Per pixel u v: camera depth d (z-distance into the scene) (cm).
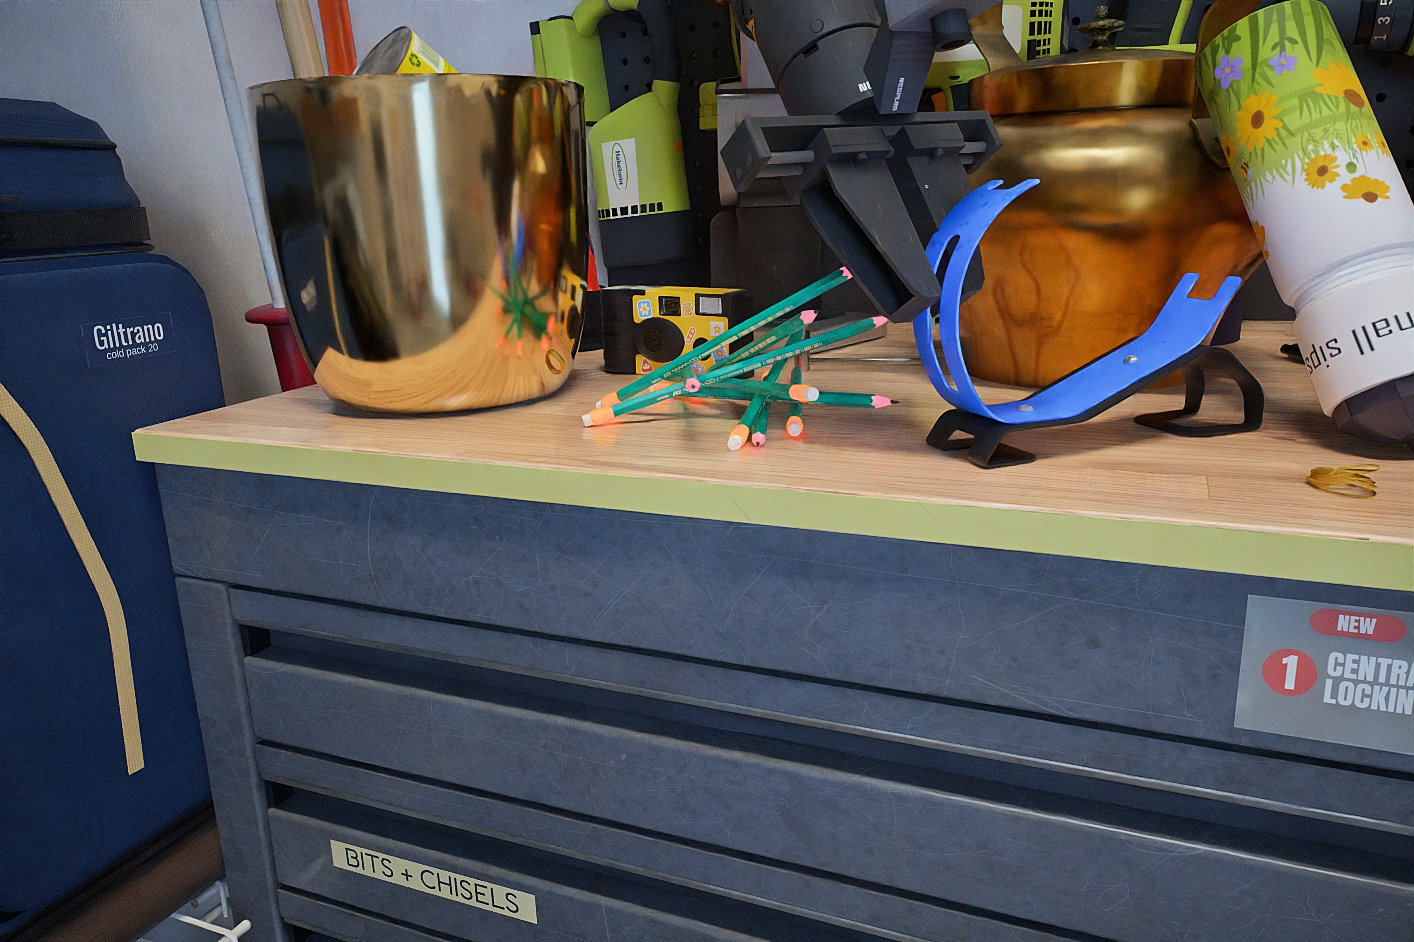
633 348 73.5
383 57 64.2
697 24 102.2
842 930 54.1
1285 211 48.7
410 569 56.7
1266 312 88.9
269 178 59.4
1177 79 58.4
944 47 44.4
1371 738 39.4
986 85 63.5
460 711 58.1
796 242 81.6
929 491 44.3
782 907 52.5
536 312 61.9
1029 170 57.7
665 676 52.0
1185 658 41.4
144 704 64.3
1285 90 49.1
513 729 56.9
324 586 59.6
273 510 59.7
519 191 59.0
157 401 63.7
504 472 51.7
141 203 102.2
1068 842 45.6
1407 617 37.9
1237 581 39.9
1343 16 77.0
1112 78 58.4
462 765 59.1
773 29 49.4
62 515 58.4
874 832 49.4
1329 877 41.6
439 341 59.5
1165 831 44.5
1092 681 43.2
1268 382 63.9
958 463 48.4
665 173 99.3
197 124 107.4
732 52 101.5
